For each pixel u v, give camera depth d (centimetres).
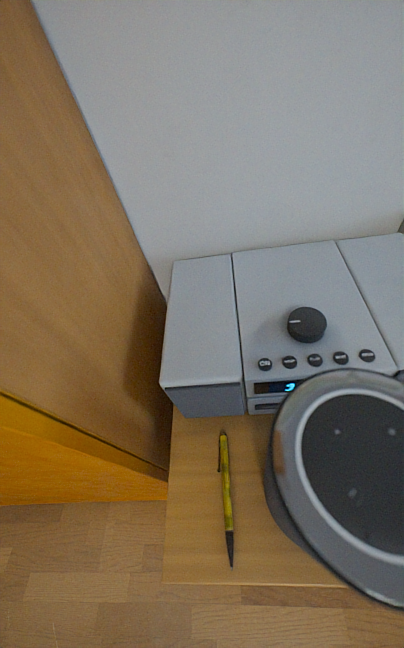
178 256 44.7
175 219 39.1
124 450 30.0
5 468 32.3
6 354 16.0
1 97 17.8
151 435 38.0
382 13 23.3
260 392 29.7
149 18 23.3
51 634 80.9
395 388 15.1
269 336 30.0
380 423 14.2
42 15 23.2
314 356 27.4
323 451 13.8
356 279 33.2
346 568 11.1
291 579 27.0
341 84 27.0
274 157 32.4
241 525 30.1
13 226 17.5
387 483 12.6
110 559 89.2
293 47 24.9
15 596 87.5
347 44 24.8
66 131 24.7
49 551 93.2
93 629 80.2
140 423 34.6
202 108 28.4
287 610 76.4
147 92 27.3
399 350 26.7
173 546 30.0
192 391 29.0
